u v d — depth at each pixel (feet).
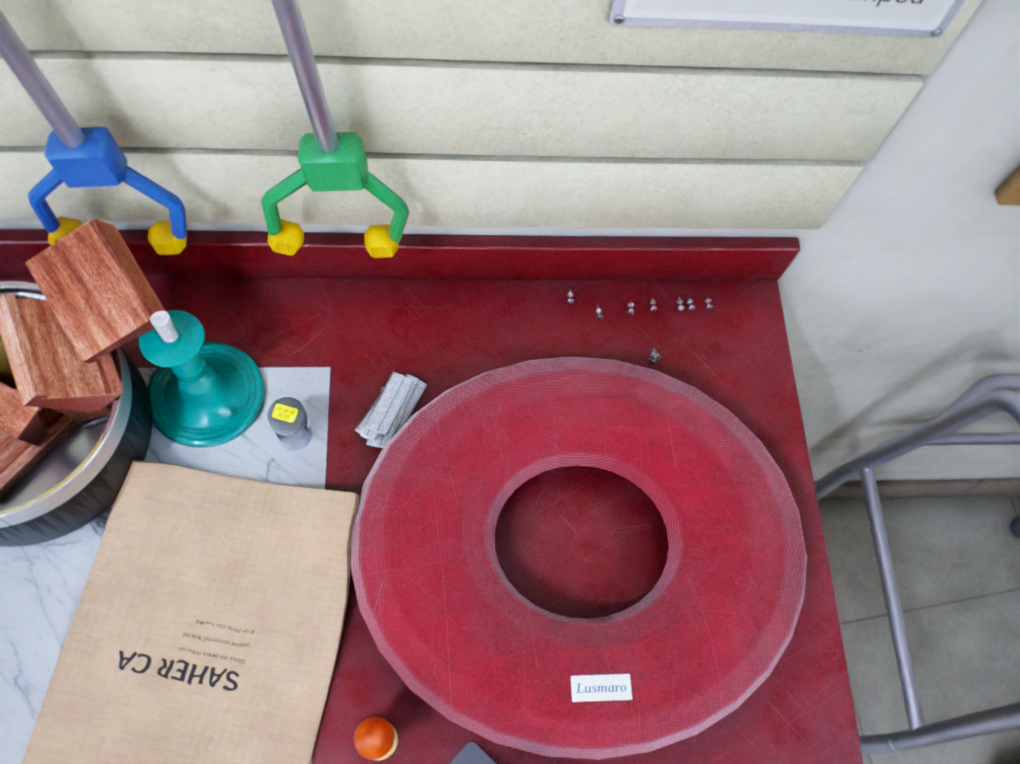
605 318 2.891
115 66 1.943
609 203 2.498
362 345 2.781
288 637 2.409
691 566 2.399
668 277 2.942
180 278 2.818
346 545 2.413
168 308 2.775
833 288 3.175
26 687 2.323
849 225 2.794
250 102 2.068
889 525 5.693
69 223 2.309
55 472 2.499
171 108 2.075
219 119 2.117
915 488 5.570
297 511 2.524
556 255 2.781
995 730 3.237
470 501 2.399
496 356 2.805
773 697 2.474
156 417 2.603
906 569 5.590
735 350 2.885
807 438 4.709
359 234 2.708
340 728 2.352
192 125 2.133
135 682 2.338
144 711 2.313
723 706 2.281
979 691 5.333
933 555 5.640
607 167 2.346
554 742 2.211
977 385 3.633
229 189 2.372
